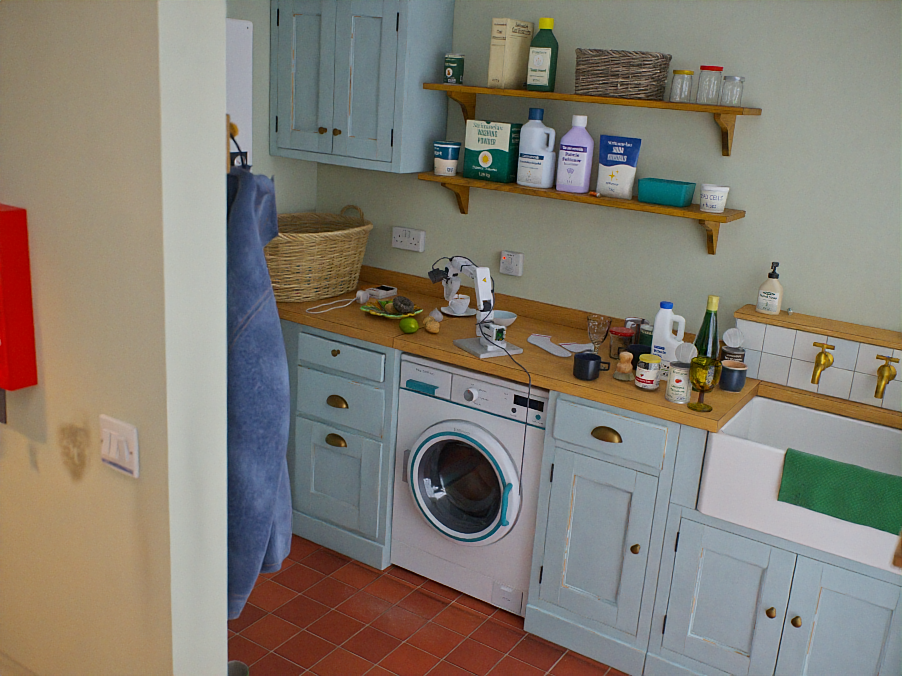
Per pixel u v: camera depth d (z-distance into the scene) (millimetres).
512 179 3314
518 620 3142
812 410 2831
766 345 2898
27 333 1500
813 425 2836
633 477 2756
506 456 3013
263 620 3038
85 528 1547
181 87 1262
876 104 2730
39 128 1393
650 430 2679
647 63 2882
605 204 3026
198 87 1287
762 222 2980
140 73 1247
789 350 2862
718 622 2711
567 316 3415
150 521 1443
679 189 2933
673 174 3108
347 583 3292
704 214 2854
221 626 1572
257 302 1523
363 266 3898
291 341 3418
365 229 3611
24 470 1615
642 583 2813
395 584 3308
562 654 2973
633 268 3256
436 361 3124
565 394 2825
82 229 1386
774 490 2510
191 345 1378
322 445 3422
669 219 3147
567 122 3280
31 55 1368
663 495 2713
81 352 1451
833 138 2813
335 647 2925
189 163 1302
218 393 1448
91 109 1318
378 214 3824
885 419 2720
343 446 3349
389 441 3255
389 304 3363
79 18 1293
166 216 1287
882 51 2693
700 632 2750
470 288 3625
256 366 1535
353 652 2906
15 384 1501
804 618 2554
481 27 3389
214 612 1549
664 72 2970
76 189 1374
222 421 1469
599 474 2818
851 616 2491
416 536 3321
